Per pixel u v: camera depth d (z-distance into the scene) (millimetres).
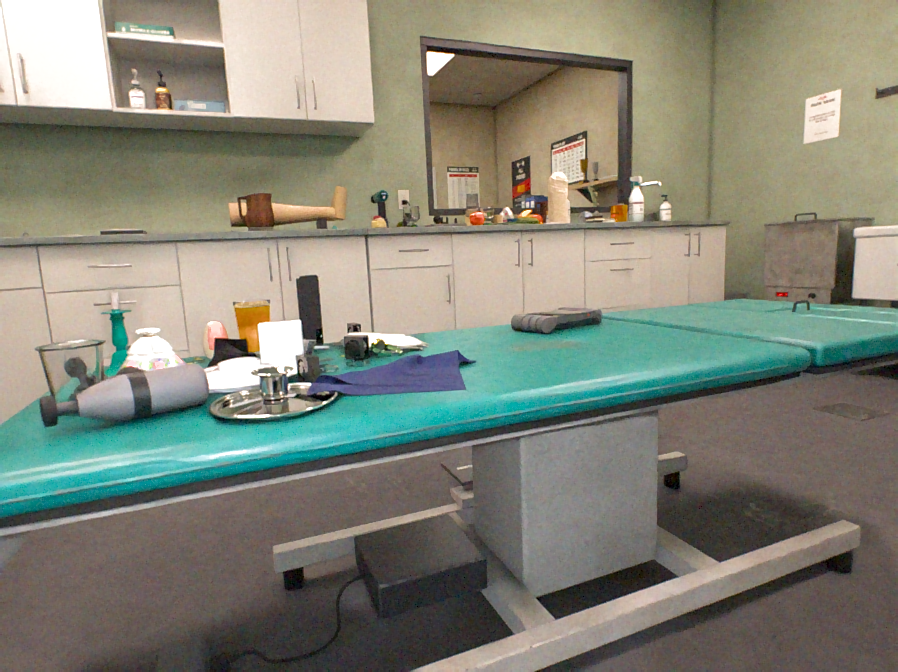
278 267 2483
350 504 1658
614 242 3191
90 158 2631
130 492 572
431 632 1077
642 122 3857
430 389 781
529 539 1045
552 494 1053
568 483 1065
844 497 1554
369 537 1127
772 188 3701
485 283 2899
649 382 826
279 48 2602
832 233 2998
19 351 2146
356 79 2757
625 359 930
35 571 1366
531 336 1218
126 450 586
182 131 2767
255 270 2446
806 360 961
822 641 1004
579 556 1099
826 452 1886
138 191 2725
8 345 2130
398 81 3157
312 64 2668
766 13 3616
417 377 852
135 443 607
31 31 2236
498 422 731
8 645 1097
